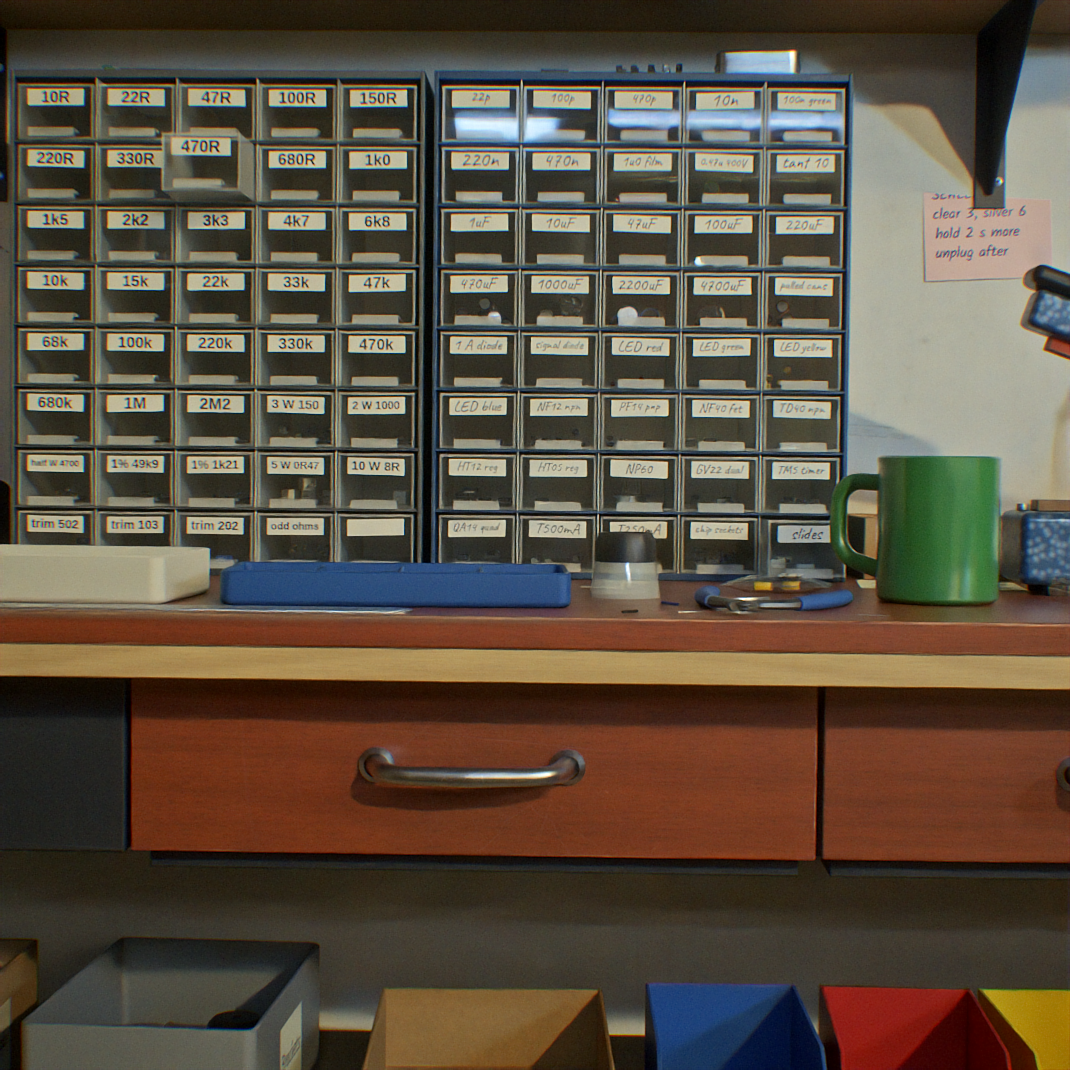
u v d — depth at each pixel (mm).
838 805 1103
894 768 1101
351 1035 1477
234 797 1111
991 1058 1242
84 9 1454
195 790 1112
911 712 1100
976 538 1139
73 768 1113
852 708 1101
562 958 1547
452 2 1421
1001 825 1101
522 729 1106
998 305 1517
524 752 1106
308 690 1108
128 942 1413
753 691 1102
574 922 1545
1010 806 1101
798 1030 1307
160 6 1443
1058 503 1253
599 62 1517
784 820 1104
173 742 1111
